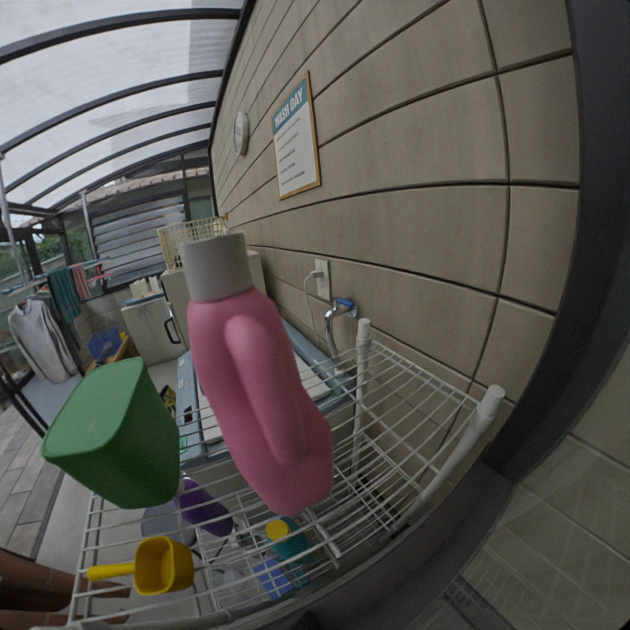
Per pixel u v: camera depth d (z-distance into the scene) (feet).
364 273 1.550
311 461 0.399
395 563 0.453
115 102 2.350
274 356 0.325
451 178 0.765
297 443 0.348
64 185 3.886
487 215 0.685
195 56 2.263
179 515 0.454
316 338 2.431
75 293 3.806
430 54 0.502
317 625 0.259
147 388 0.625
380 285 1.437
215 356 0.375
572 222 0.383
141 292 7.197
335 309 1.701
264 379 0.307
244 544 1.233
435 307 1.083
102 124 2.759
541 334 0.583
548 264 0.510
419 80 0.629
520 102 0.352
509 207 0.607
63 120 1.724
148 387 0.637
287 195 2.225
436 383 1.182
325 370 1.176
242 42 1.995
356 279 1.654
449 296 0.985
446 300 1.008
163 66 2.124
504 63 0.307
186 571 0.256
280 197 2.400
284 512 0.451
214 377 0.384
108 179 5.533
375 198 1.227
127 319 6.547
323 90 1.203
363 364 1.499
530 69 0.253
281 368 0.333
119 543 0.294
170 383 6.573
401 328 1.363
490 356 0.829
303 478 0.409
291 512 0.458
